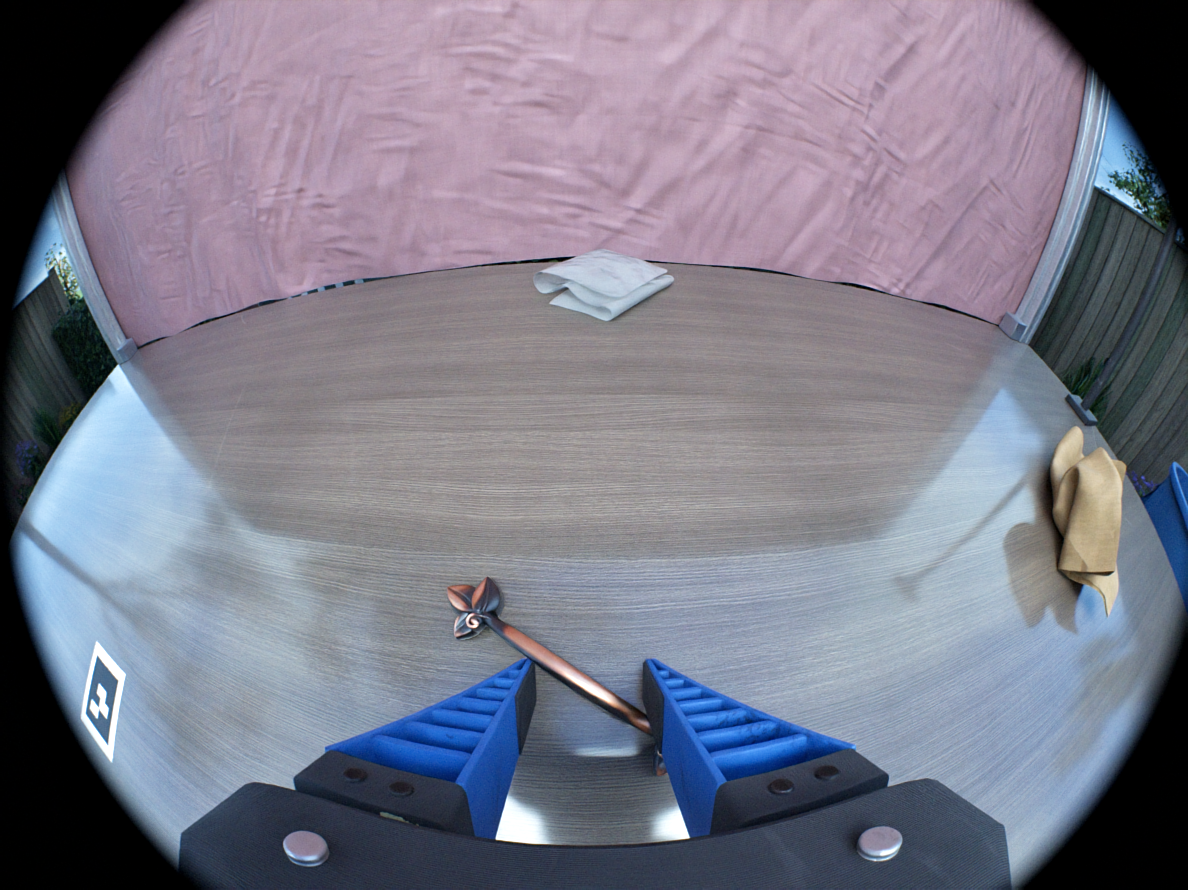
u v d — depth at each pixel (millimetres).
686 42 236
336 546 175
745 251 417
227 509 181
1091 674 83
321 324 343
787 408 256
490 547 183
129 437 220
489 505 199
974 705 108
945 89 206
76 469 172
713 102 284
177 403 259
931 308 427
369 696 125
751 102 282
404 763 54
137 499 170
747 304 361
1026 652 117
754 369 285
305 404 253
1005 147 232
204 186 253
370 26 183
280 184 297
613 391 263
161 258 296
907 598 158
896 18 160
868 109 259
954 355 338
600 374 275
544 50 247
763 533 190
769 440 235
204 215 283
